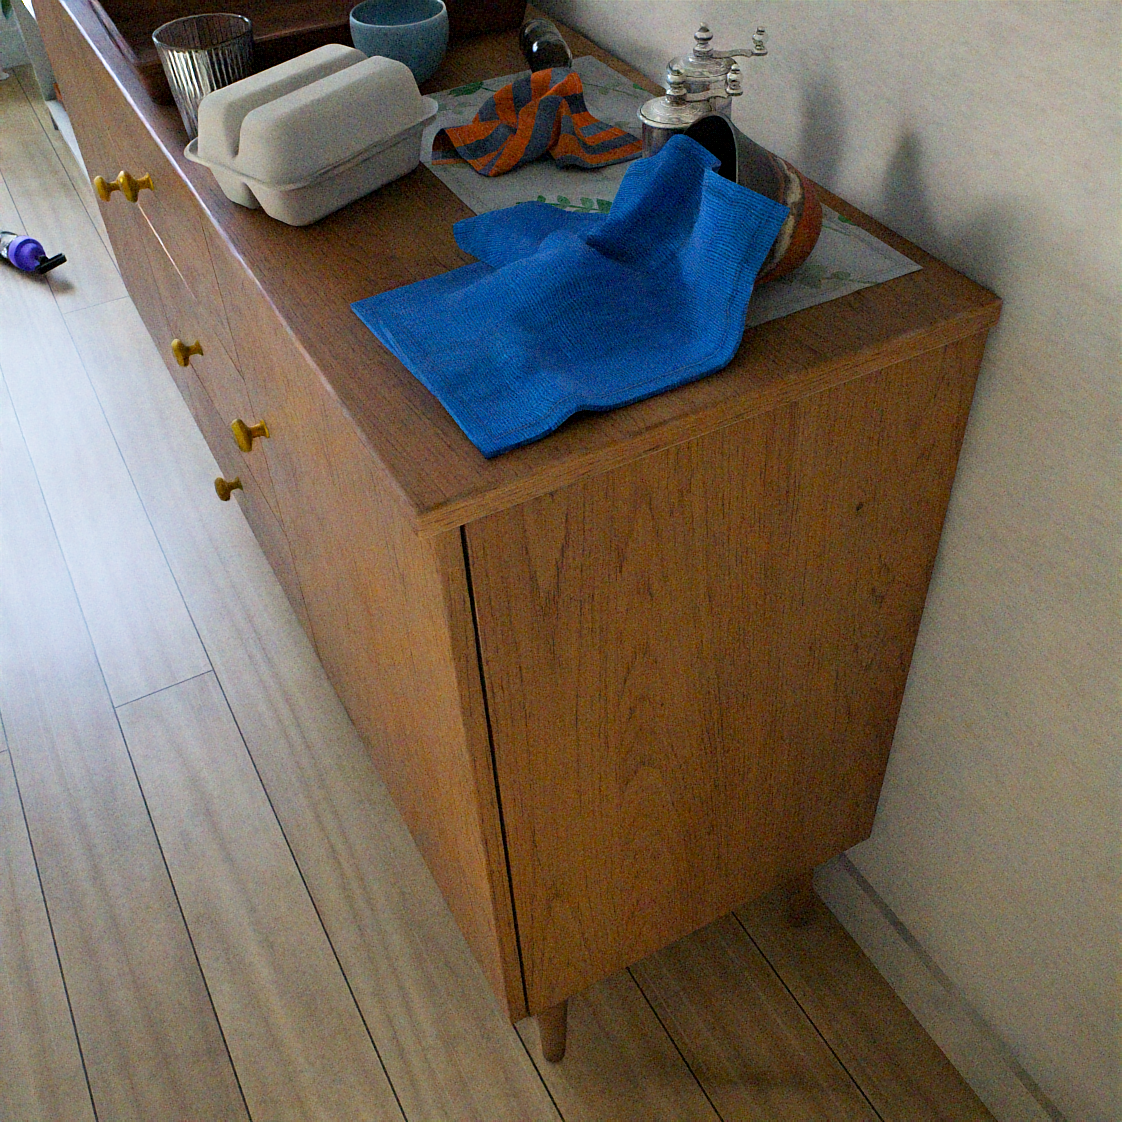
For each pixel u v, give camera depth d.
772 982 1.351
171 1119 1.266
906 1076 1.268
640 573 0.804
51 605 1.848
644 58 1.134
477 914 1.054
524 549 0.735
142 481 2.066
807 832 1.172
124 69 1.175
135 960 1.402
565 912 1.034
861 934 1.363
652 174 0.838
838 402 0.796
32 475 2.091
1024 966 1.104
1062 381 0.805
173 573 1.891
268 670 1.731
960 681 1.034
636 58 1.147
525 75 1.121
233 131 0.890
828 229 0.881
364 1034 1.326
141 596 1.855
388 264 0.870
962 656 1.019
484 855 0.922
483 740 0.833
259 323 0.973
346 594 1.075
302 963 1.391
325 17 1.244
